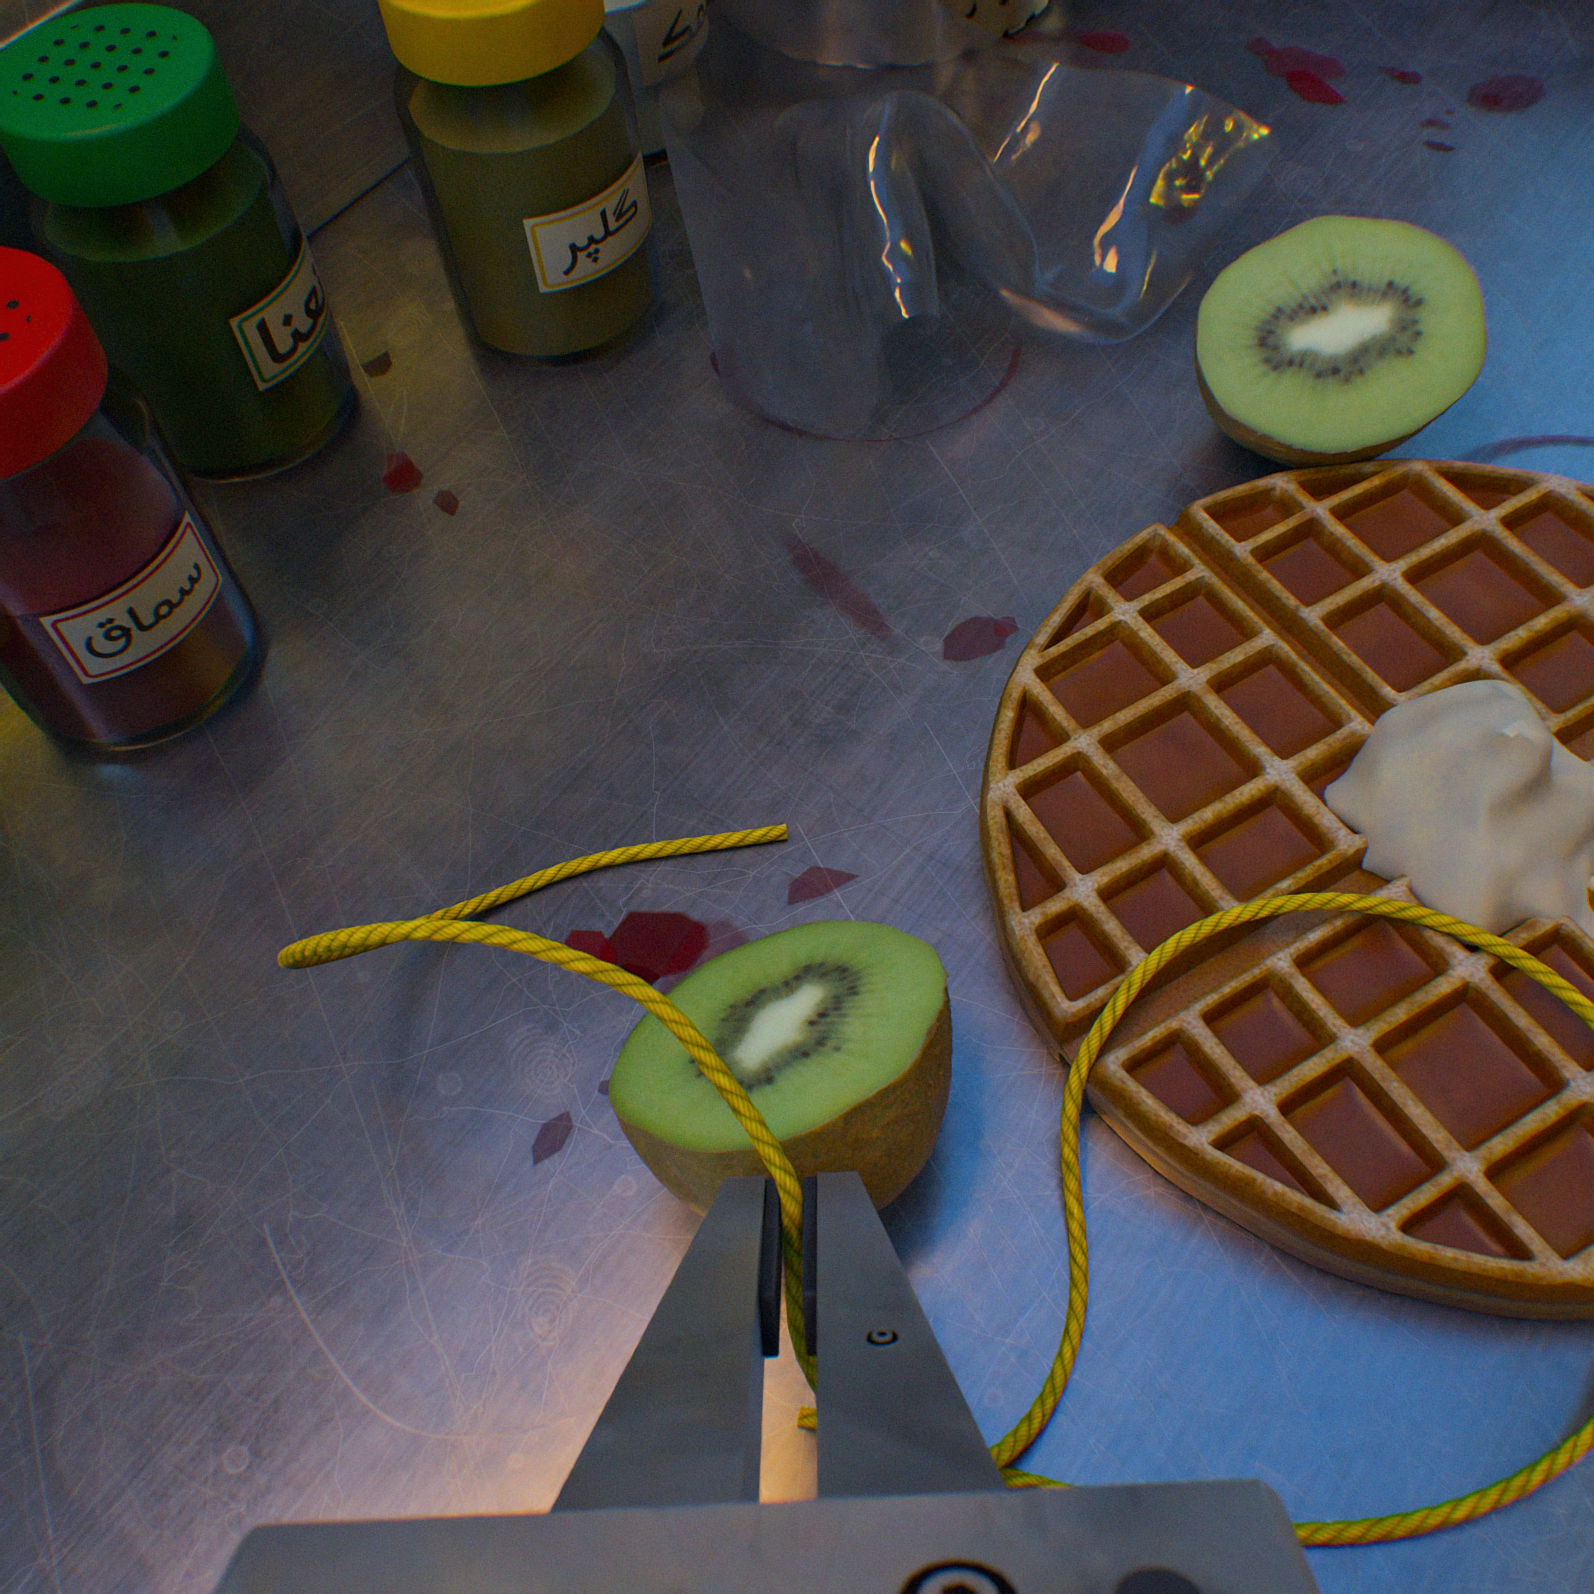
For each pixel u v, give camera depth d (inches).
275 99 16.24
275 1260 11.19
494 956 12.40
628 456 15.28
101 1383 10.80
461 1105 11.73
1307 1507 9.89
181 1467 10.47
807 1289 8.14
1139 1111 10.73
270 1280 11.11
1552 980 10.84
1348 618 13.01
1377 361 13.49
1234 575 13.40
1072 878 11.66
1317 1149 10.66
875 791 13.00
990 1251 10.89
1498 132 17.08
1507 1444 10.02
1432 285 13.58
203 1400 10.69
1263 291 13.76
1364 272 13.68
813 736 13.34
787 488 14.91
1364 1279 10.45
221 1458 10.48
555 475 15.21
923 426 15.24
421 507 15.09
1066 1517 4.85
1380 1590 9.62
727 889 12.59
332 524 15.05
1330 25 18.34
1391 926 11.48
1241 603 12.97
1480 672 12.48
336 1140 11.65
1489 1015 11.00
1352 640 12.95
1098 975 11.46
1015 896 11.62
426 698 13.83
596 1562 4.79
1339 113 17.44
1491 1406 10.14
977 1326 10.62
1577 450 14.53
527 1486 10.26
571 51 13.63
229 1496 10.35
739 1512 4.96
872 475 14.93
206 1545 10.19
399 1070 11.92
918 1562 4.71
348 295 16.86
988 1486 6.24
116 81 12.84
